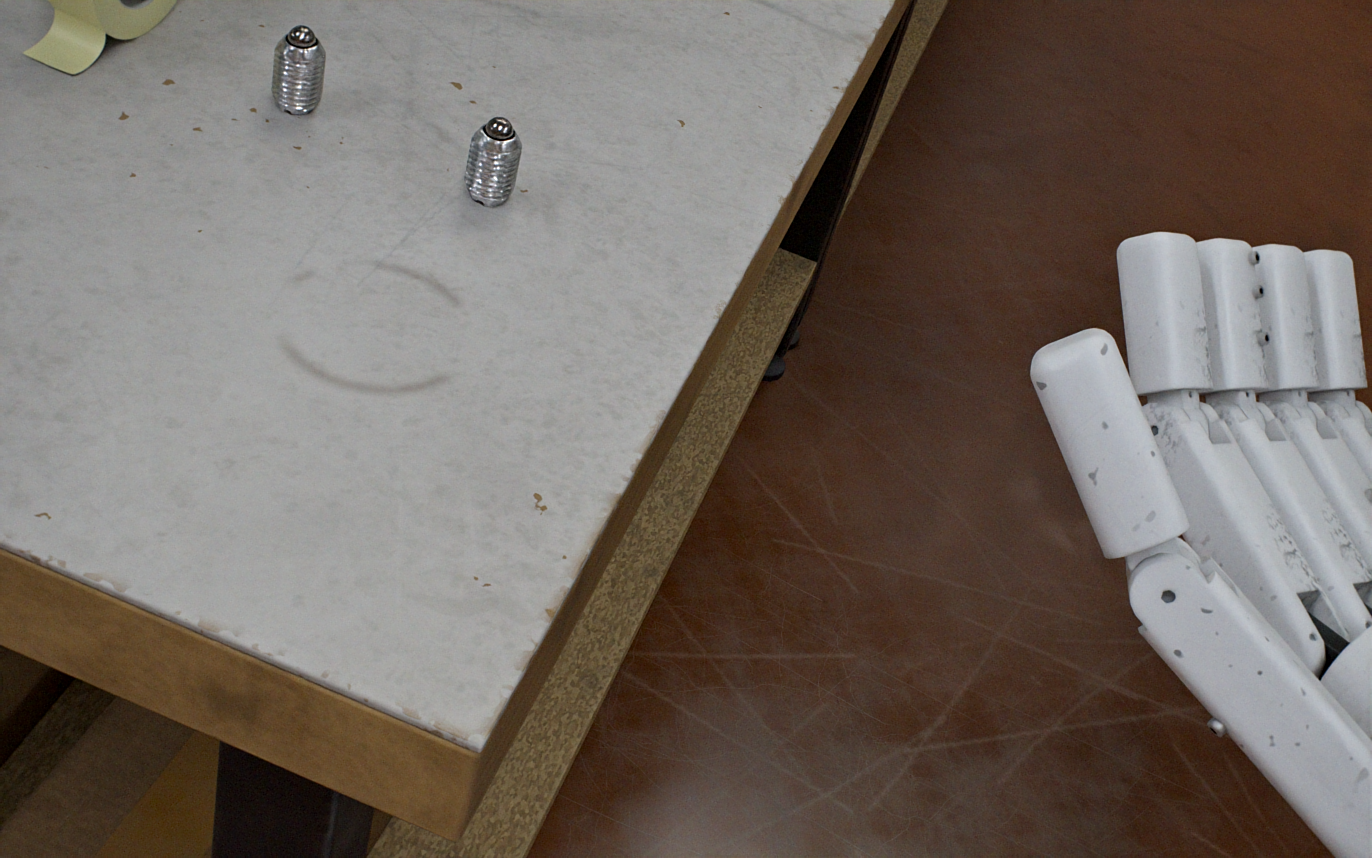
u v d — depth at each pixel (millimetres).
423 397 454
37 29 535
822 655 1567
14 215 469
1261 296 323
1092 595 1711
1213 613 225
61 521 395
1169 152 2426
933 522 1735
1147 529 225
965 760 1515
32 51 525
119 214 479
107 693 1159
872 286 2014
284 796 503
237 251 480
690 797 1416
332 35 573
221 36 557
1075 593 1707
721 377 1558
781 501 1705
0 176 479
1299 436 328
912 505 1747
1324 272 347
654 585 1350
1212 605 225
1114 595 1719
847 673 1558
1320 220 2384
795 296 1676
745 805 1423
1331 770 225
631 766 1425
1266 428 323
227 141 516
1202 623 225
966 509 1762
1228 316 319
